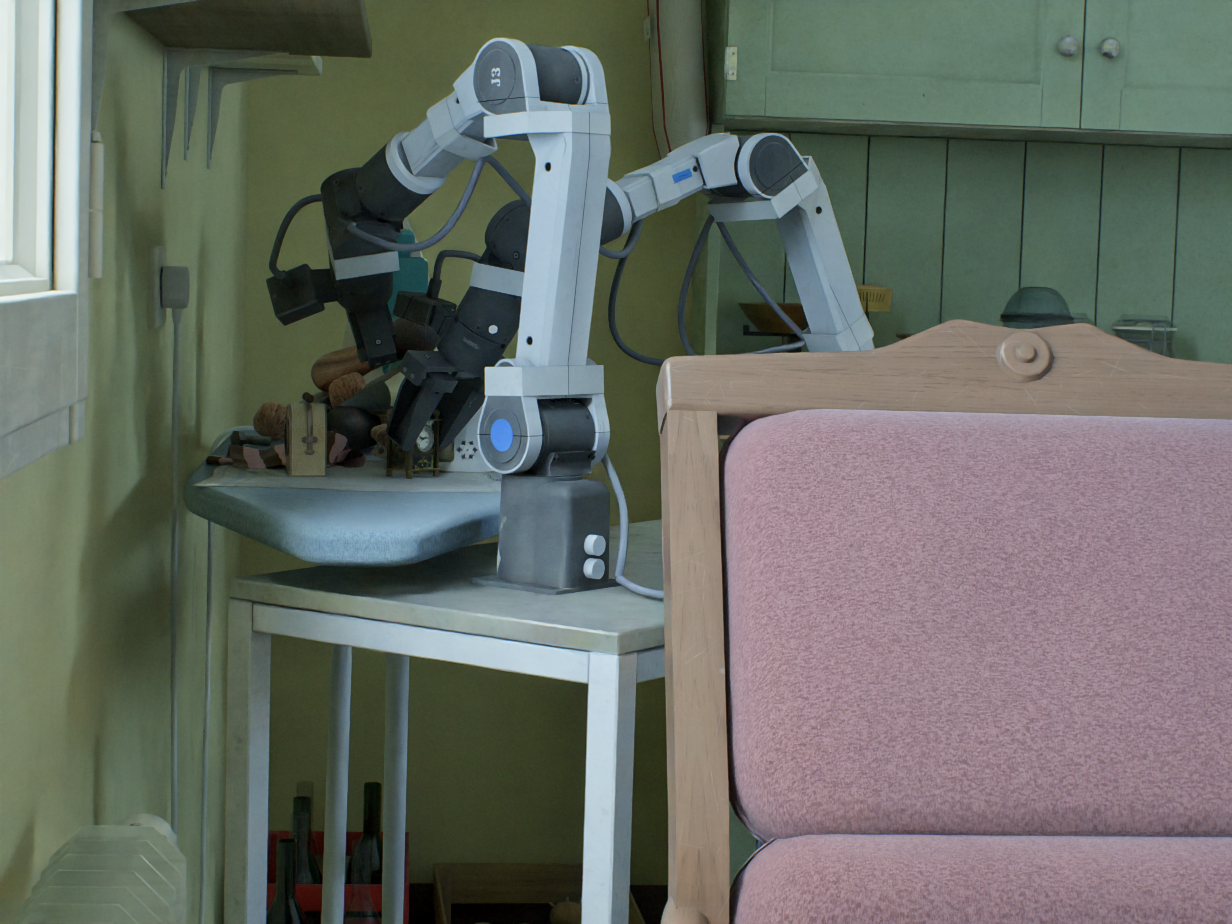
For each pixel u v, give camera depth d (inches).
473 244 136.74
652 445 138.69
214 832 121.73
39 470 61.14
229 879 74.60
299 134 135.32
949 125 127.35
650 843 140.82
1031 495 65.65
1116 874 61.85
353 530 69.89
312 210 135.77
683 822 62.06
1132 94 127.28
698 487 65.70
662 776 140.52
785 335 132.24
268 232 135.66
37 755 61.84
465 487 82.75
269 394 136.49
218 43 86.82
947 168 138.21
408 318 84.84
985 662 63.66
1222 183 139.70
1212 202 139.75
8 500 56.47
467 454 87.57
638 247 137.59
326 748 138.62
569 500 72.76
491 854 140.04
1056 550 65.07
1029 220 138.89
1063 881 61.64
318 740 138.53
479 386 85.38
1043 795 62.50
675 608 64.27
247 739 73.82
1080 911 61.51
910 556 64.53
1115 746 63.02
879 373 67.48
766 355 67.42
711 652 63.88
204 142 106.82
